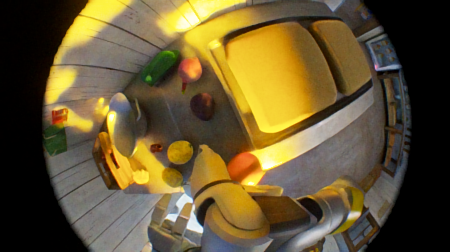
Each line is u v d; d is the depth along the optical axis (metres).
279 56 0.226
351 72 0.180
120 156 0.428
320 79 0.214
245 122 0.325
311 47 0.201
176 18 0.220
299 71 0.223
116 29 0.117
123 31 0.143
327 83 0.211
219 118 0.341
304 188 1.197
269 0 0.224
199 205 0.083
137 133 0.297
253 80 0.248
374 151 0.818
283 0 0.217
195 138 0.365
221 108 0.335
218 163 0.138
